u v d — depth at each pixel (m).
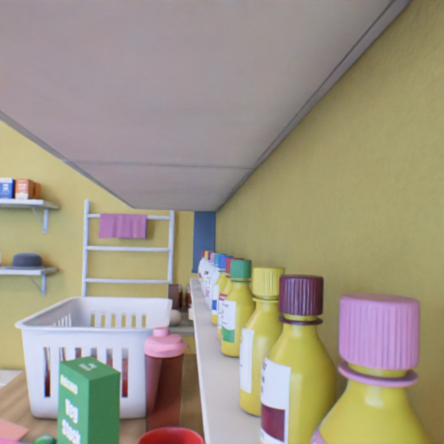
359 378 0.111
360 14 0.198
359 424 0.109
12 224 2.107
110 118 0.378
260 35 0.221
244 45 0.233
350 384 0.118
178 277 2.165
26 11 0.201
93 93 0.315
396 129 0.199
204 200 1.059
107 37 0.227
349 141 0.258
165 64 0.261
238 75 0.275
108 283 2.137
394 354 0.107
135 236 2.047
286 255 0.416
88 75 0.280
